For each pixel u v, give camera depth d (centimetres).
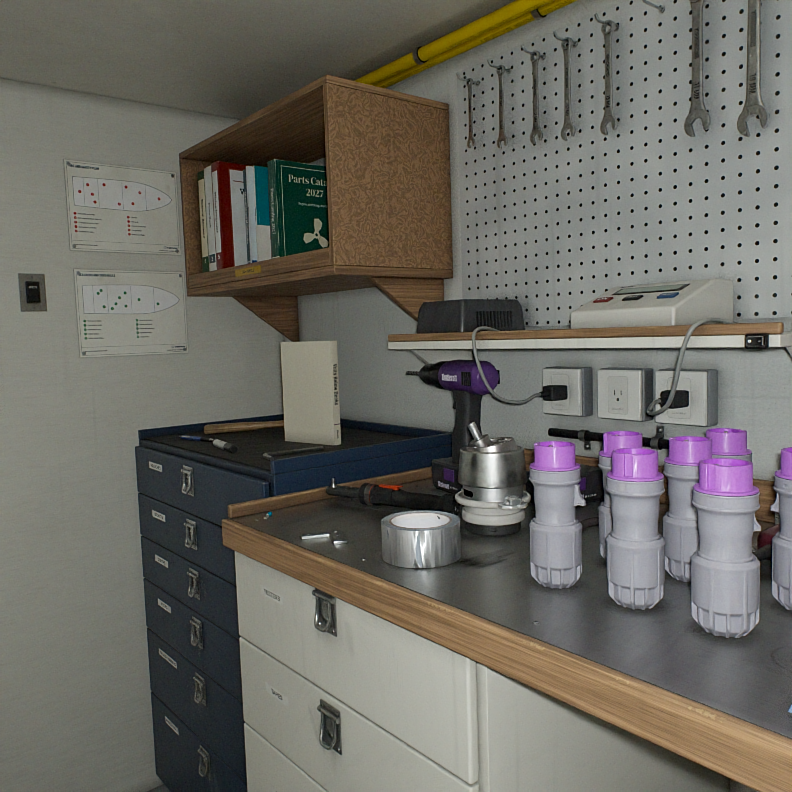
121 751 188.3
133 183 183.3
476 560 93.1
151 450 172.3
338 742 98.6
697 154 110.0
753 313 105.5
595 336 102.9
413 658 84.6
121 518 185.5
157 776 194.8
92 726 183.3
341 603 95.6
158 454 168.1
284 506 125.3
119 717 187.6
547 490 81.0
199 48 150.2
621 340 99.6
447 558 91.7
